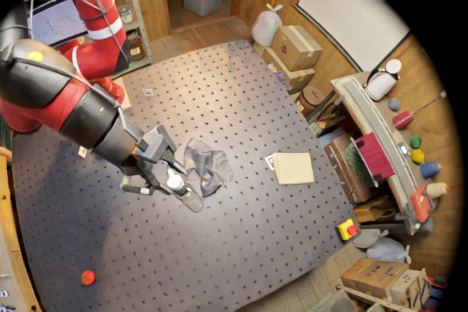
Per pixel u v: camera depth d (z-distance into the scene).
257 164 0.828
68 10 0.380
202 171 0.793
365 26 0.800
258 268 0.744
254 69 0.933
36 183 0.812
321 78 1.433
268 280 0.734
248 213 0.787
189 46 1.824
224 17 1.940
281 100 0.895
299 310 1.332
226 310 0.711
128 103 0.873
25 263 1.194
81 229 0.770
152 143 0.241
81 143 0.239
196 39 1.848
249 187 0.808
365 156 0.926
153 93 0.899
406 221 0.784
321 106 1.148
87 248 0.755
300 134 0.859
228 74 0.923
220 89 0.903
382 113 0.904
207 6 1.813
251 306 1.346
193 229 0.774
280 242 0.764
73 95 0.196
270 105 0.887
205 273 0.741
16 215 1.299
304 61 1.297
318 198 0.799
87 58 0.500
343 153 1.218
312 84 1.571
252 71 0.930
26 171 0.822
